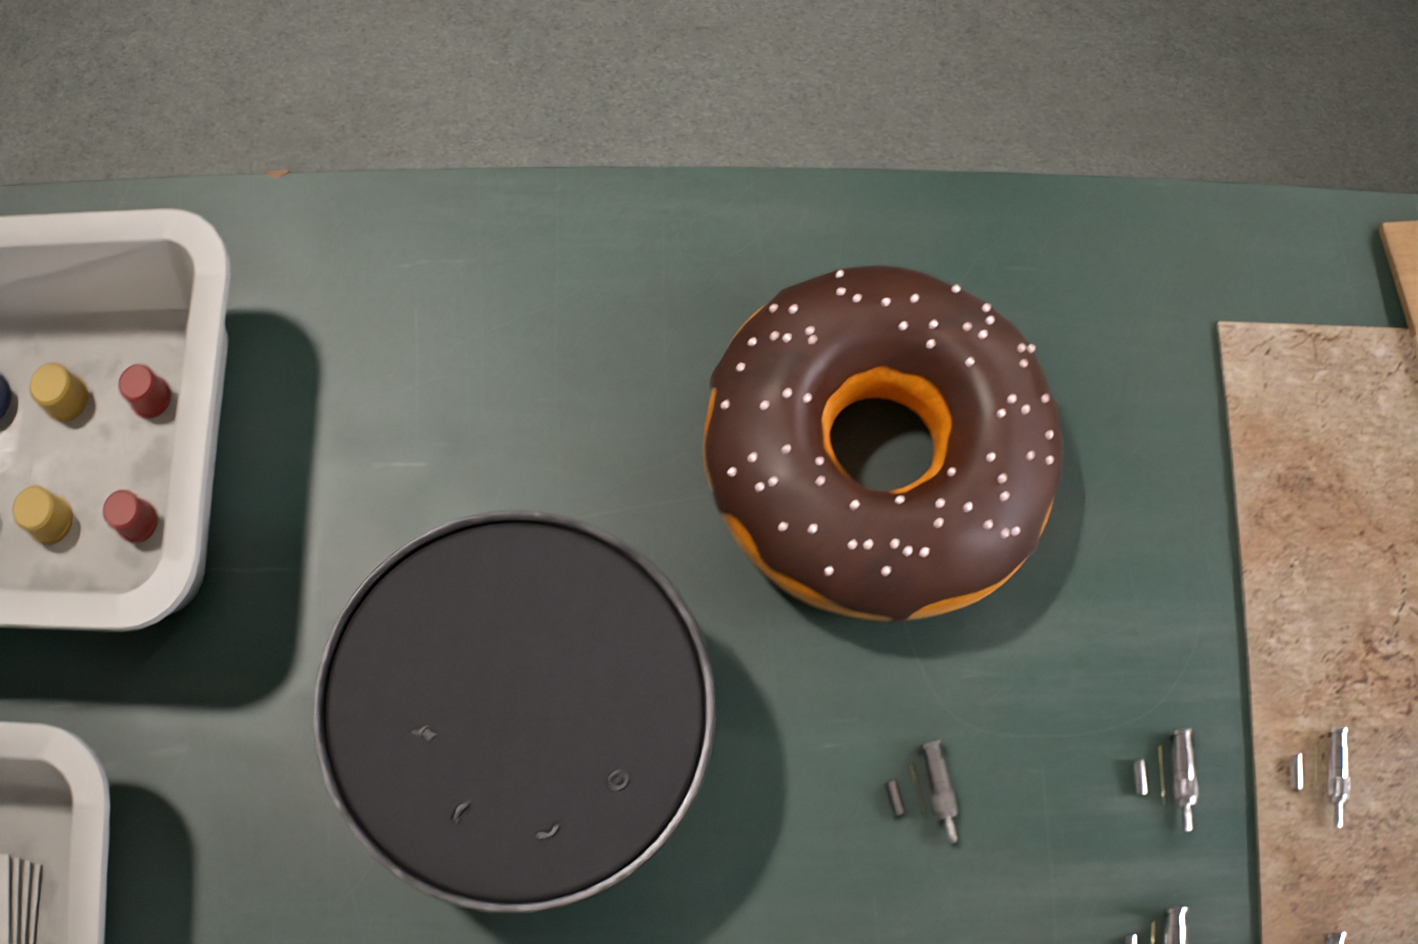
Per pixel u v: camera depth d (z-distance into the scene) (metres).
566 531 0.399
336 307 0.467
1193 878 0.419
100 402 0.454
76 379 0.449
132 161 1.373
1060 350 0.465
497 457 0.454
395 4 1.422
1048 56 1.409
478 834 0.376
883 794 0.426
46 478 0.447
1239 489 0.450
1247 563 0.443
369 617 0.392
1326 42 1.422
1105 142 1.383
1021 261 0.473
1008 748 0.430
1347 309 0.470
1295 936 0.412
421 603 0.393
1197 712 0.433
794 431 0.413
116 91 1.396
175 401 0.454
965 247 0.474
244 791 0.424
